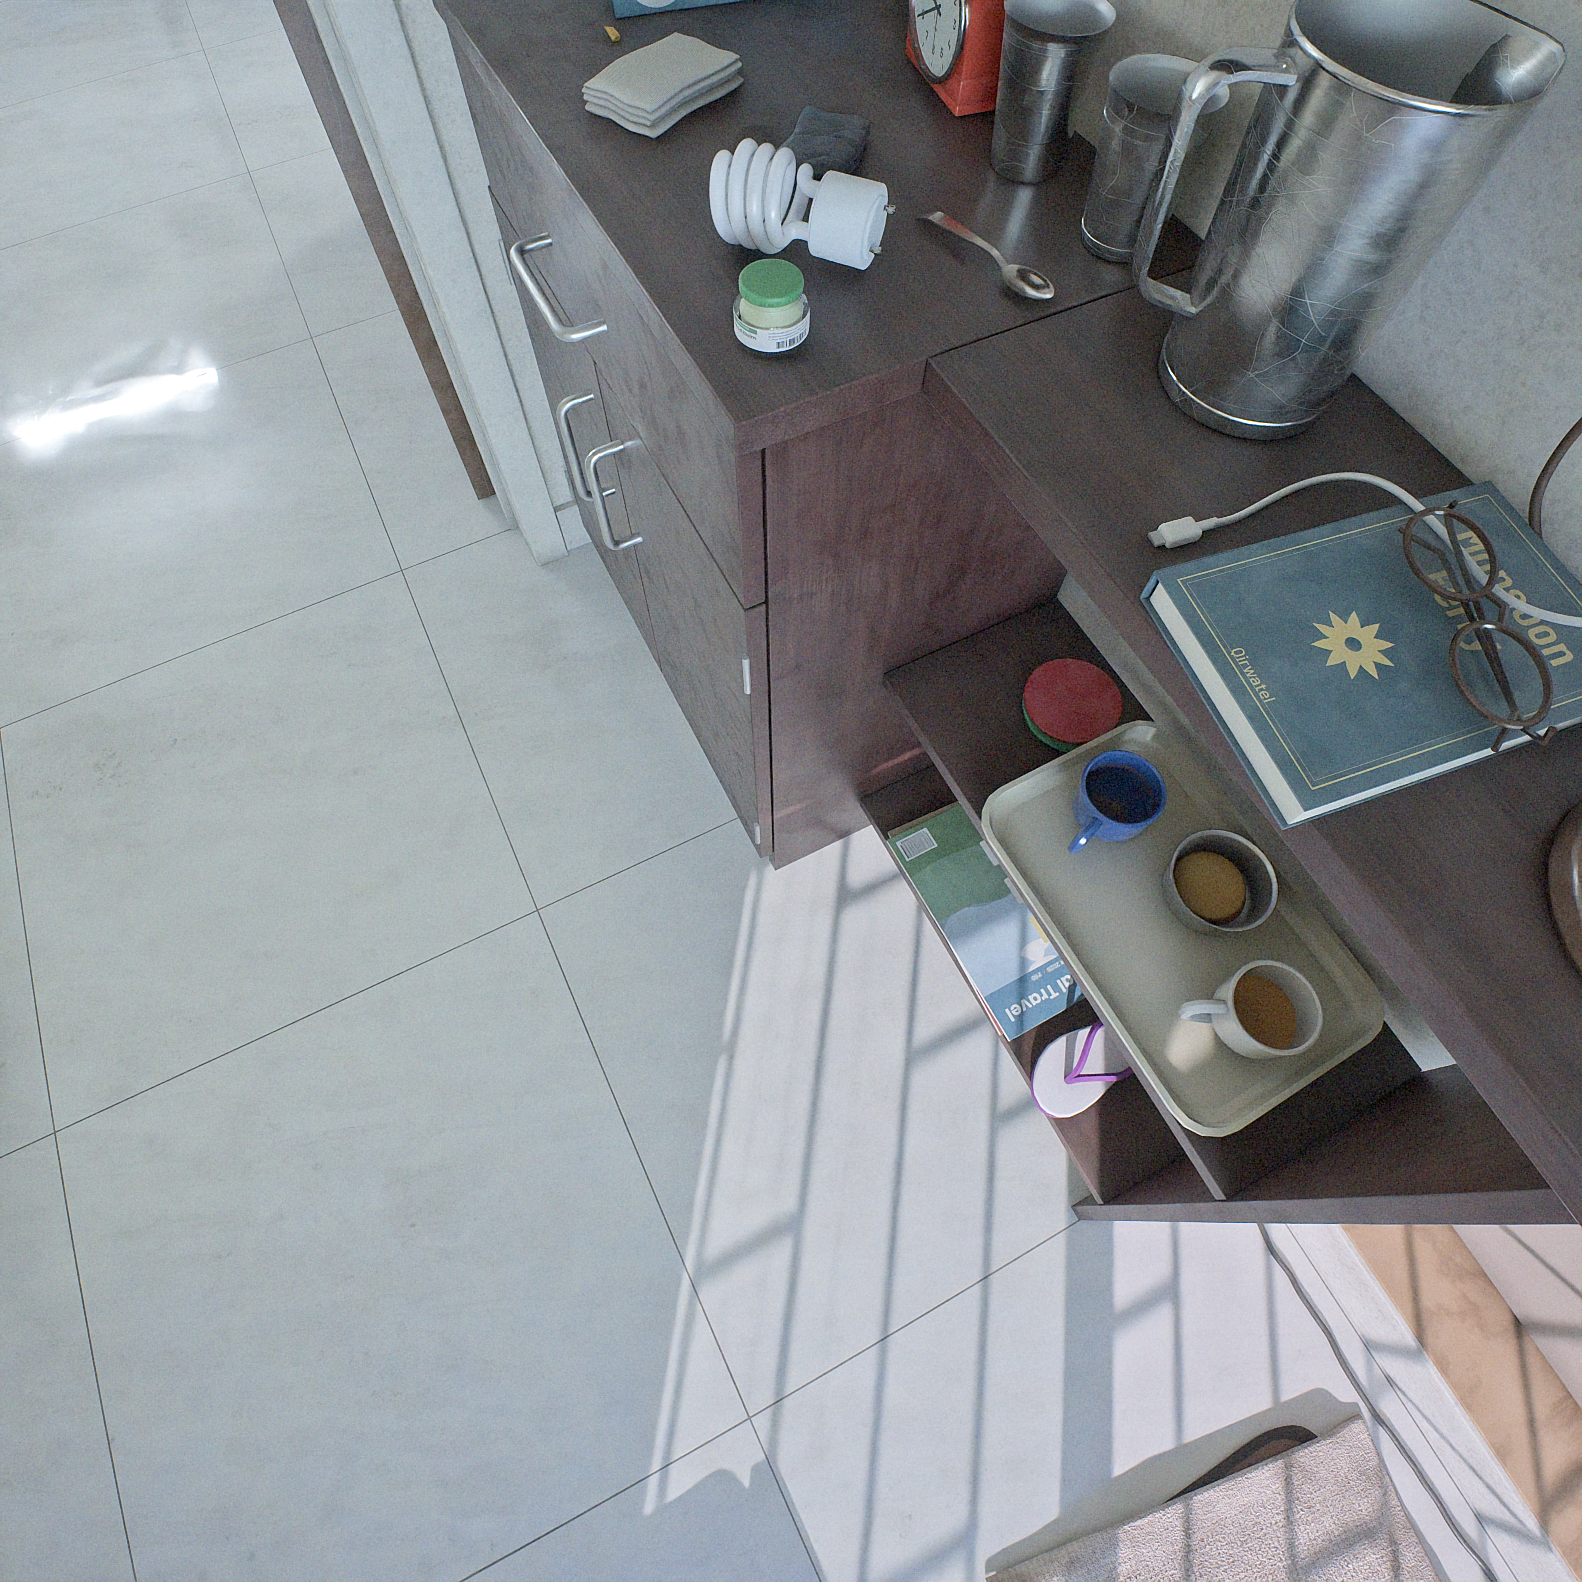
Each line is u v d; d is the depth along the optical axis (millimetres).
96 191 1776
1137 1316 915
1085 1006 949
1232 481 459
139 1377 885
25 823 1155
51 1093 1006
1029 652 821
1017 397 484
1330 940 687
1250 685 381
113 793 1174
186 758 1197
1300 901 700
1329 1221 508
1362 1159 534
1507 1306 837
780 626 667
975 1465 859
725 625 710
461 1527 834
